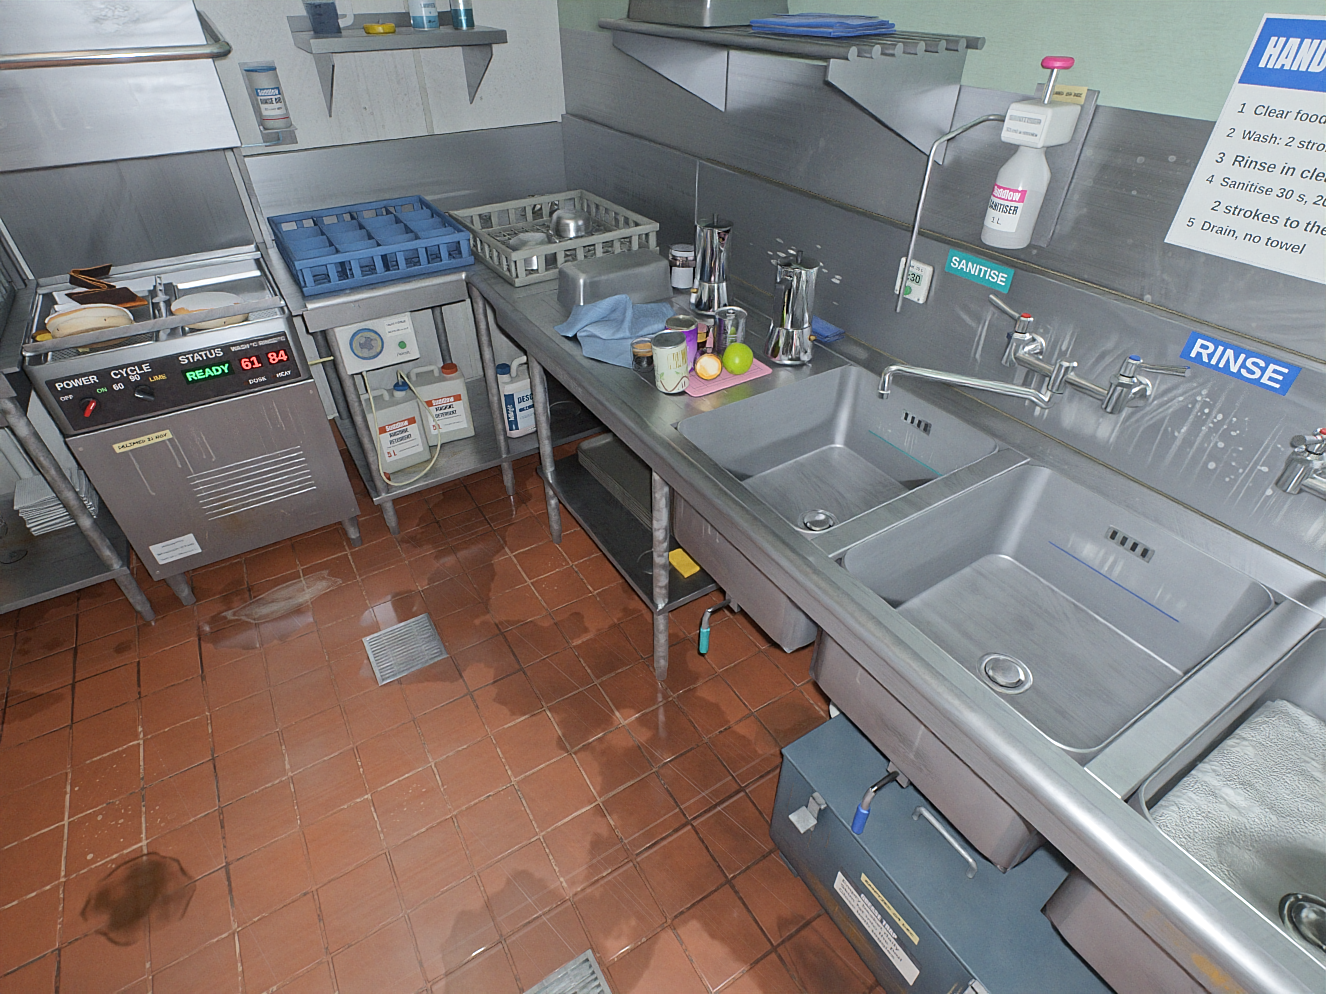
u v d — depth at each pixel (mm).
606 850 1583
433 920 1468
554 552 2381
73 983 1380
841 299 1706
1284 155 950
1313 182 934
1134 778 790
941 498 1201
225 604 2193
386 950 1424
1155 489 1214
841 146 1595
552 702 1899
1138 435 1211
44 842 1601
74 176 1961
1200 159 1030
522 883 1526
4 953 1421
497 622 2130
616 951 1421
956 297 1430
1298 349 1012
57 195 1962
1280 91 932
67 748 1792
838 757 1367
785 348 1575
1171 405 1150
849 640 1001
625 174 2370
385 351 2066
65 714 1873
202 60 1499
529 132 2598
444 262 2095
